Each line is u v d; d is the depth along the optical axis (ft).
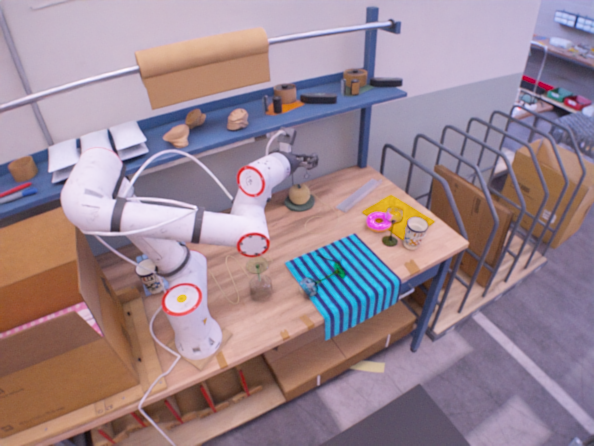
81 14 3.212
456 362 6.467
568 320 6.934
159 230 2.581
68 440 4.959
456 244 4.715
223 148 4.192
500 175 10.377
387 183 5.827
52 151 3.382
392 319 6.120
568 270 7.974
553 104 15.609
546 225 6.950
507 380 6.098
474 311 7.082
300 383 5.343
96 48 3.473
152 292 4.228
